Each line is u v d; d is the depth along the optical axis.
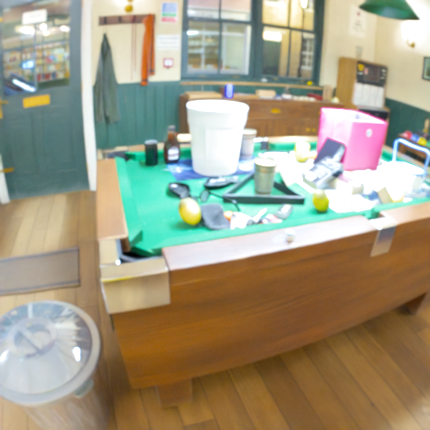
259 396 1.301
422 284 1.408
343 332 1.645
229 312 0.961
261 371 1.430
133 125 3.007
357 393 1.279
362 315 1.282
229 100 2.845
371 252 1.077
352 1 3.058
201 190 1.323
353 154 1.575
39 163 2.827
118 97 2.829
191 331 0.946
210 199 1.253
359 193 1.367
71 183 3.042
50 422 0.836
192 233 1.032
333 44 3.268
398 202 1.224
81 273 2.005
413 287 1.374
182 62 2.954
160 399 1.147
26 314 0.971
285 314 1.064
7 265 1.974
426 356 1.422
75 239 2.353
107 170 1.382
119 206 1.086
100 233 0.930
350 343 1.570
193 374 1.059
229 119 1.320
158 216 1.119
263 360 1.491
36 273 1.943
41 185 2.930
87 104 2.739
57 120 2.721
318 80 3.523
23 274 1.916
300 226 1.017
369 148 1.589
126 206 1.089
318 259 0.990
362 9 1.343
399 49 3.074
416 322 1.667
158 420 1.164
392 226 1.049
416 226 1.117
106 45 2.499
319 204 1.163
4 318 0.956
